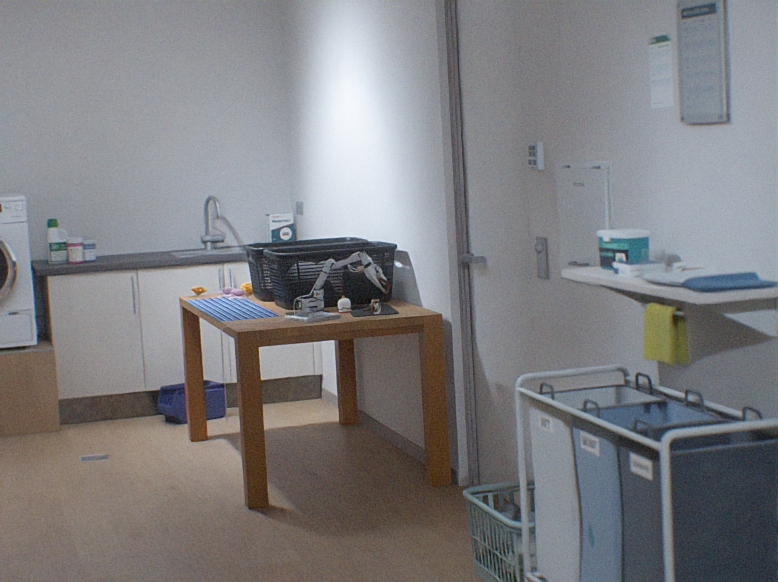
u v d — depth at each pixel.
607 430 4.272
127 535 6.316
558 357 5.604
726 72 4.245
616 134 4.968
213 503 6.786
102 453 8.018
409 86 7.099
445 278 6.813
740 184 4.221
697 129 4.434
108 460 7.833
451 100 6.680
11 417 8.642
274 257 7.252
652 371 4.853
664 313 4.119
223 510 6.648
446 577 5.482
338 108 8.391
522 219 6.068
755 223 4.160
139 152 9.443
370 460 7.487
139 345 8.946
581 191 5.227
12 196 8.678
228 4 9.515
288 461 7.568
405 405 7.594
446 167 6.713
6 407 8.630
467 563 5.642
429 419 6.827
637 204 4.859
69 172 9.340
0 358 8.599
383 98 7.528
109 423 8.867
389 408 7.883
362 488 6.912
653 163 4.726
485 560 5.343
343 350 8.352
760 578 4.037
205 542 6.139
